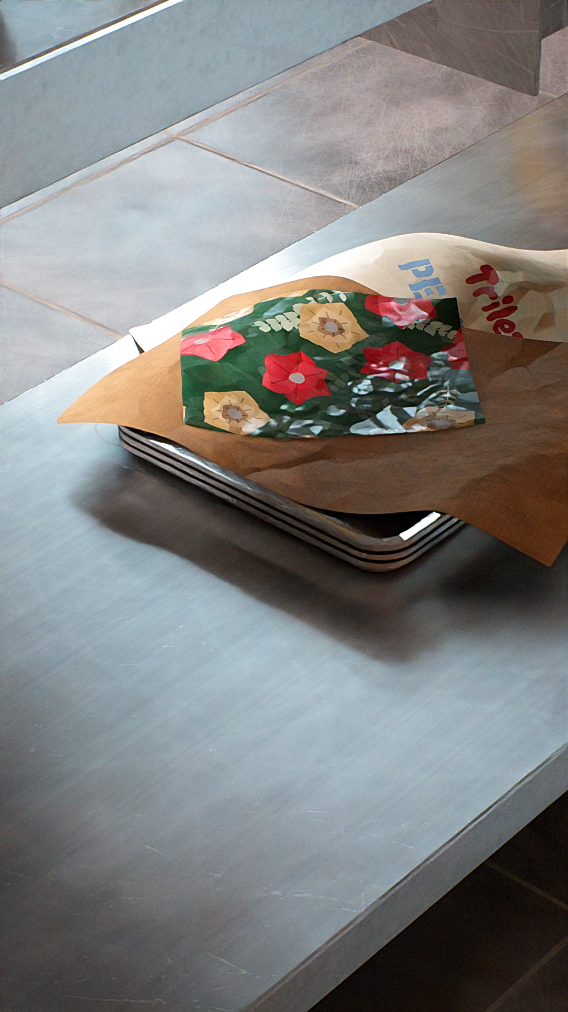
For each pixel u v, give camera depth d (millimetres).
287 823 1430
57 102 893
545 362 1809
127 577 1633
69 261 2407
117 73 912
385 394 1785
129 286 2365
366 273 1892
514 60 1286
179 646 1570
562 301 1856
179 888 1386
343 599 1610
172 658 1560
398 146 2610
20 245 2435
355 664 1553
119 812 1439
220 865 1401
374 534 1644
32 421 1793
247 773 1467
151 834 1423
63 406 1810
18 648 1570
